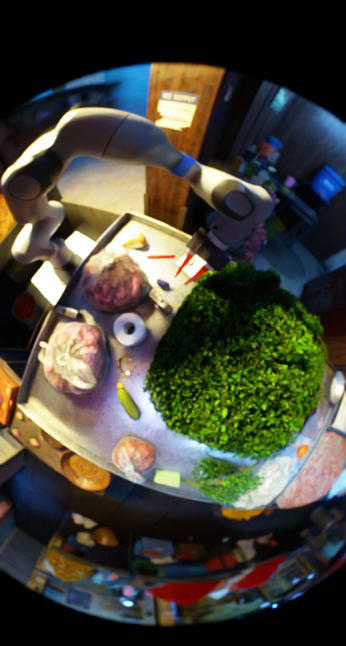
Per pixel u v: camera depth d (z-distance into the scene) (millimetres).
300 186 1017
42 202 218
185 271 636
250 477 572
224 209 250
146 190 523
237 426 431
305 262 1899
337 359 1203
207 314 540
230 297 541
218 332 500
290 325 459
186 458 644
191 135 202
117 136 86
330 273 1256
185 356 538
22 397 560
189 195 482
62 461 694
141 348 645
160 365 505
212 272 535
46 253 403
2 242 429
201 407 461
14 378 712
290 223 1750
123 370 636
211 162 364
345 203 670
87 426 614
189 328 521
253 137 356
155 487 579
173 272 665
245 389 411
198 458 649
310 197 1063
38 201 201
